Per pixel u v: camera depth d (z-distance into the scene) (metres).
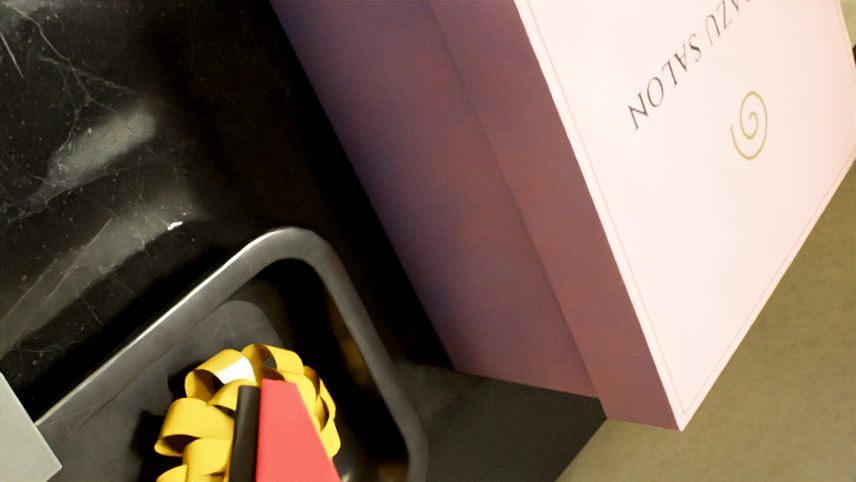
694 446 0.444
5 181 0.263
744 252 0.340
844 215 0.555
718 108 0.323
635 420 0.330
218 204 0.311
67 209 0.276
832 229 0.547
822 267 0.521
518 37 0.260
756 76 0.340
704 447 0.441
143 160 0.292
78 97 0.277
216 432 0.291
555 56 0.265
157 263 0.297
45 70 0.269
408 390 0.371
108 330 0.287
